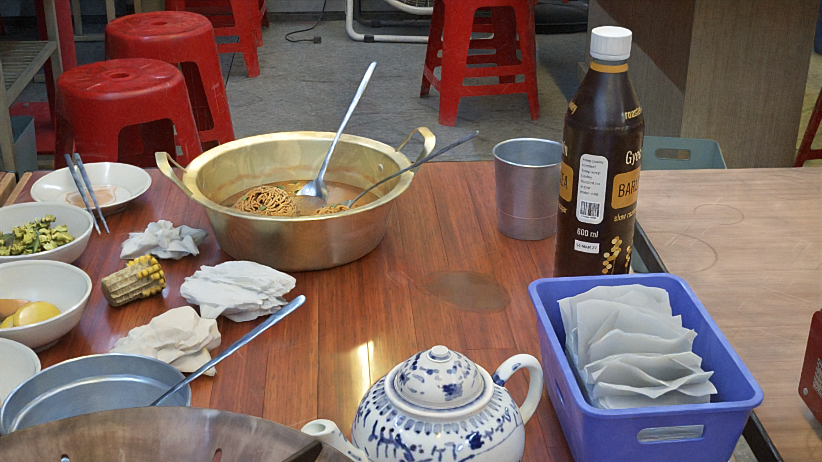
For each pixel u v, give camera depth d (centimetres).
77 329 93.5
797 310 93.3
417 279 102.3
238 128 352.0
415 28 465.7
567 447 78.9
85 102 239.6
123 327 93.9
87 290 91.0
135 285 96.5
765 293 96.1
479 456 67.5
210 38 292.0
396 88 390.7
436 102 376.9
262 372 87.7
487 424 68.6
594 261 95.7
